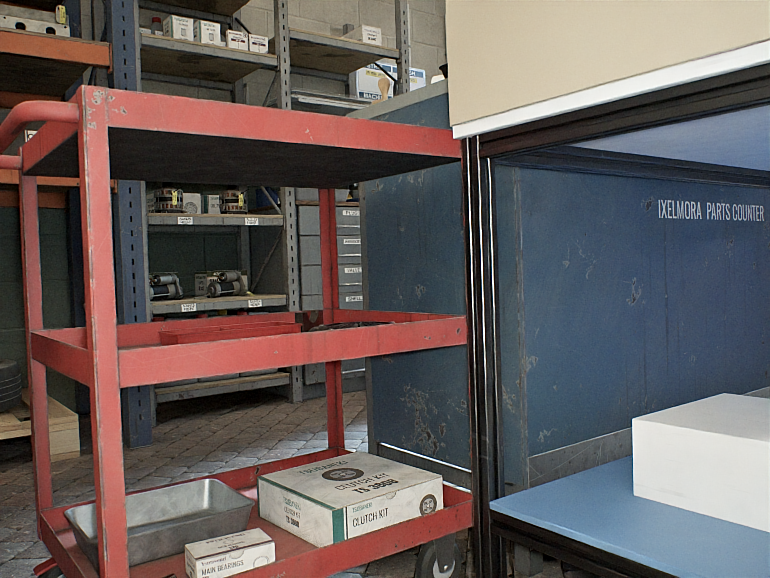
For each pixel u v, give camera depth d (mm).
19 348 2936
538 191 1314
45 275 2998
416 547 1482
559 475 1350
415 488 1251
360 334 1101
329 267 1646
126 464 2209
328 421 1645
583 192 1397
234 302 2959
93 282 854
